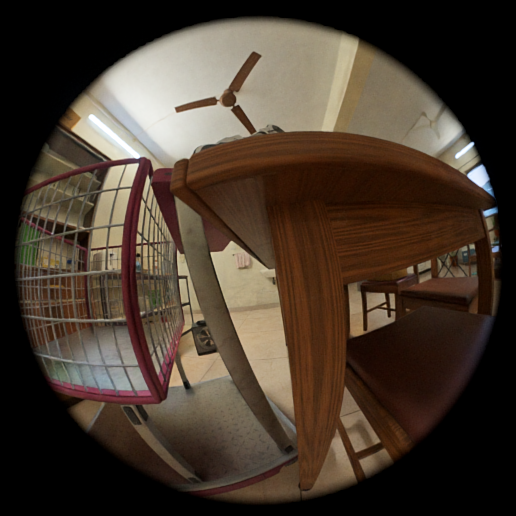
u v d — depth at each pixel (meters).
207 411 0.330
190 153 1.752
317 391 0.088
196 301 2.936
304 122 1.423
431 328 0.147
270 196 0.096
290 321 0.100
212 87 0.788
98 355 0.151
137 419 0.076
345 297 0.906
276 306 2.710
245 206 0.106
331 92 0.842
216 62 0.481
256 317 2.212
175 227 0.324
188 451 0.137
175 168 0.064
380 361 0.157
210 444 0.181
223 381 0.536
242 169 0.060
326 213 0.104
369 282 0.939
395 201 0.103
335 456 0.128
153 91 0.569
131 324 0.118
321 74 0.623
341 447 0.156
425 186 0.065
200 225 0.183
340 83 0.622
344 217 0.109
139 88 0.441
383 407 0.079
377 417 0.079
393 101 0.606
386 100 0.653
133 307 0.128
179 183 0.063
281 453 0.151
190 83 0.658
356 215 0.108
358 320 1.225
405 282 0.661
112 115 0.540
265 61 0.530
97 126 0.435
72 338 0.164
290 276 0.103
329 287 0.099
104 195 0.821
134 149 1.096
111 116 0.535
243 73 0.579
